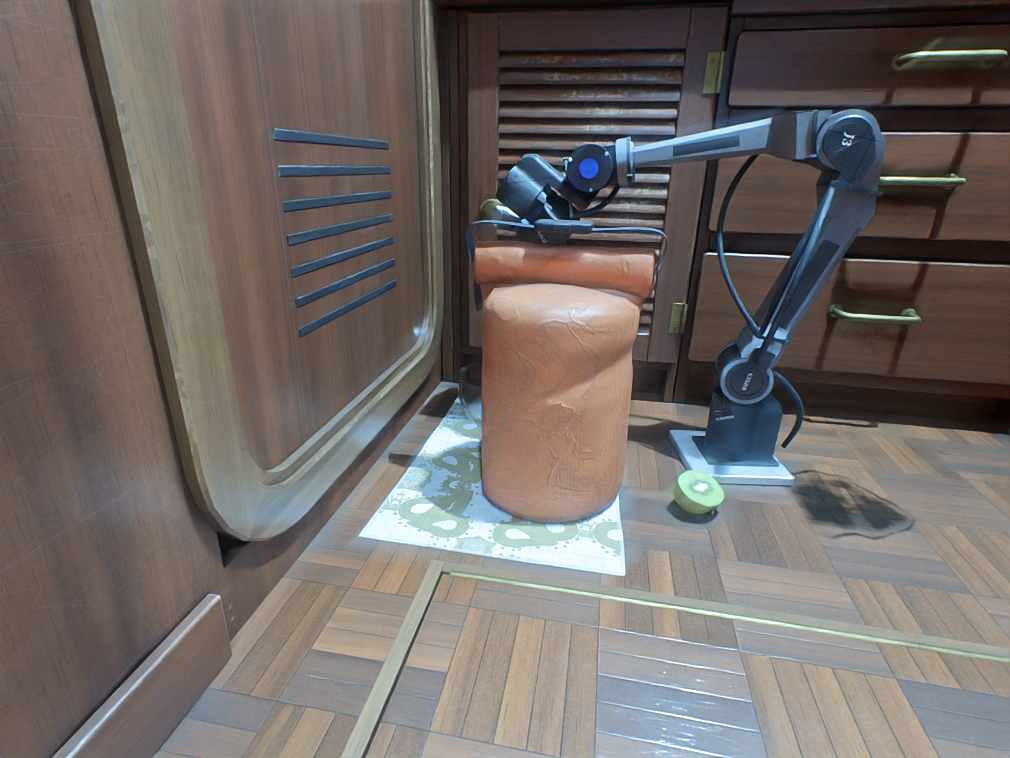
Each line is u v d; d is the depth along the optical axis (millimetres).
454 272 939
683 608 507
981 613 514
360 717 402
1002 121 728
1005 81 699
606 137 813
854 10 704
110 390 327
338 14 556
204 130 390
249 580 481
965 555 590
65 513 306
